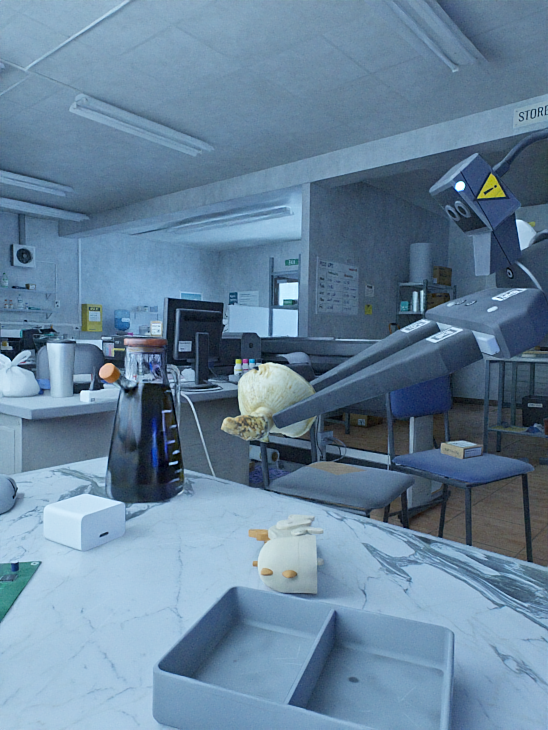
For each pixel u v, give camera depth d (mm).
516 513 2972
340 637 373
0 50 3435
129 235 9534
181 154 5272
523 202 6986
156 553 531
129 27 3138
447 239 7959
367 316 6308
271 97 3995
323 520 631
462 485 1978
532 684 342
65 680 339
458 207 332
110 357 3404
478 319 310
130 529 595
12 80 3828
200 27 3121
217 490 746
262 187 5720
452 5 2900
